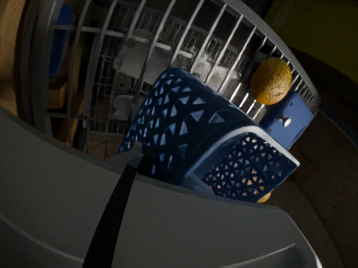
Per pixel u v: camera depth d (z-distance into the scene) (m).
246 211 0.068
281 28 0.671
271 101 0.189
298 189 0.917
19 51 0.093
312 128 0.902
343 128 0.263
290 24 0.607
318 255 0.431
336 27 0.343
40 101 0.105
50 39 0.080
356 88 0.365
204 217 0.050
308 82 0.241
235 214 0.061
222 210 0.059
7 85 0.057
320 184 0.790
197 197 0.059
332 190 0.691
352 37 0.276
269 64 0.159
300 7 0.501
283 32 0.665
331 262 0.380
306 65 0.729
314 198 0.809
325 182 0.756
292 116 0.271
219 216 0.055
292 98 0.228
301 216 0.670
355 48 0.285
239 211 0.065
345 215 0.535
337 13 0.293
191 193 0.061
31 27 0.091
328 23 0.379
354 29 0.241
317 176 0.825
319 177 0.808
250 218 0.063
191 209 0.051
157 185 0.054
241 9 0.116
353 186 0.541
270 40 0.154
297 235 0.065
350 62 0.339
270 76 0.161
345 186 0.601
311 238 0.535
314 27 0.470
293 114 0.267
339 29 0.331
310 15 0.463
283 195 0.773
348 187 0.577
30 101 0.184
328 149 0.772
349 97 0.522
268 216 0.073
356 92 0.392
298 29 0.568
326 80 0.659
